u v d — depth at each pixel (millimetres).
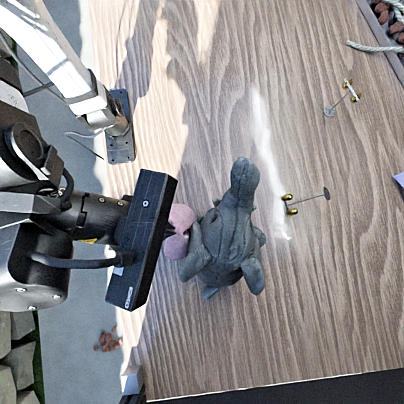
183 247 441
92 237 248
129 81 615
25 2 272
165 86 608
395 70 579
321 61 596
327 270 536
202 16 627
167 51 620
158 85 610
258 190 565
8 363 1160
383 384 467
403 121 568
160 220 208
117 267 184
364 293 527
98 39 634
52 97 1444
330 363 513
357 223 545
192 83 606
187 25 626
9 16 280
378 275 530
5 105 177
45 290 180
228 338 529
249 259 361
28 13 282
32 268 176
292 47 604
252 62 605
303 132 577
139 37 629
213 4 630
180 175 579
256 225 556
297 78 594
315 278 535
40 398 1280
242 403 474
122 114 507
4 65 191
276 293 536
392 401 424
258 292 377
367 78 585
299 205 556
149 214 202
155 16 634
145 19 634
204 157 581
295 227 551
